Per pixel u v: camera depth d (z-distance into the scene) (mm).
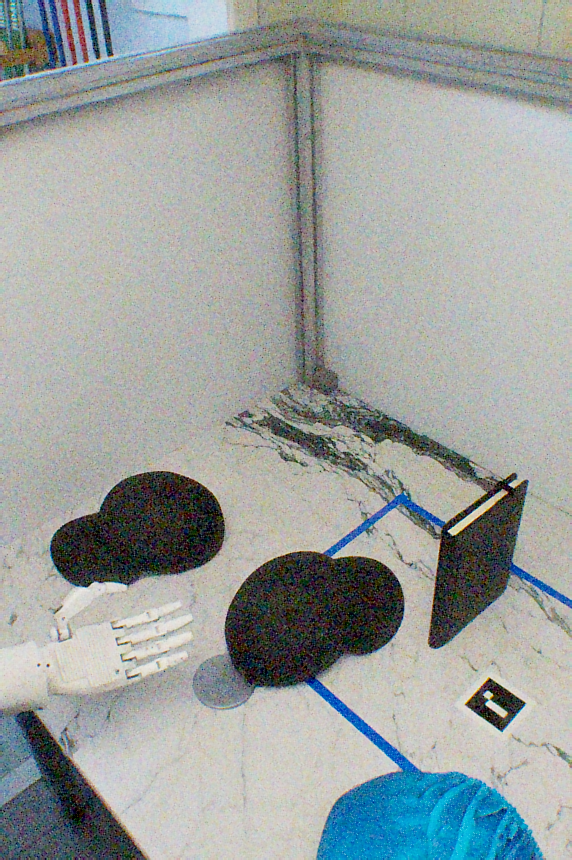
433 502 1289
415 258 1253
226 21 1175
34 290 1088
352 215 1316
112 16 1827
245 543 1233
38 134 992
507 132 1025
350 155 1257
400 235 1255
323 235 1394
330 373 1547
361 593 1089
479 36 1152
